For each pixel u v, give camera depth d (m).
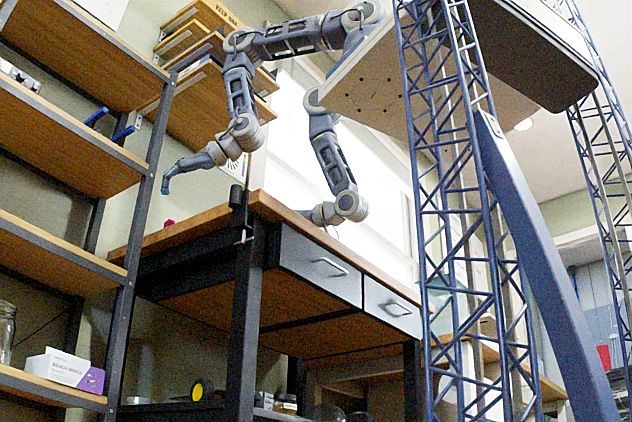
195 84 1.541
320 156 1.432
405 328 1.457
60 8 1.212
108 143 1.205
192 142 1.780
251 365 0.983
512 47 0.987
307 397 1.833
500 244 0.581
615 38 2.593
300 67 2.505
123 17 1.712
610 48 2.661
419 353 1.547
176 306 1.351
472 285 0.652
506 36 0.965
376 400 2.023
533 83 1.067
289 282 1.183
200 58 1.612
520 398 0.531
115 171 1.293
